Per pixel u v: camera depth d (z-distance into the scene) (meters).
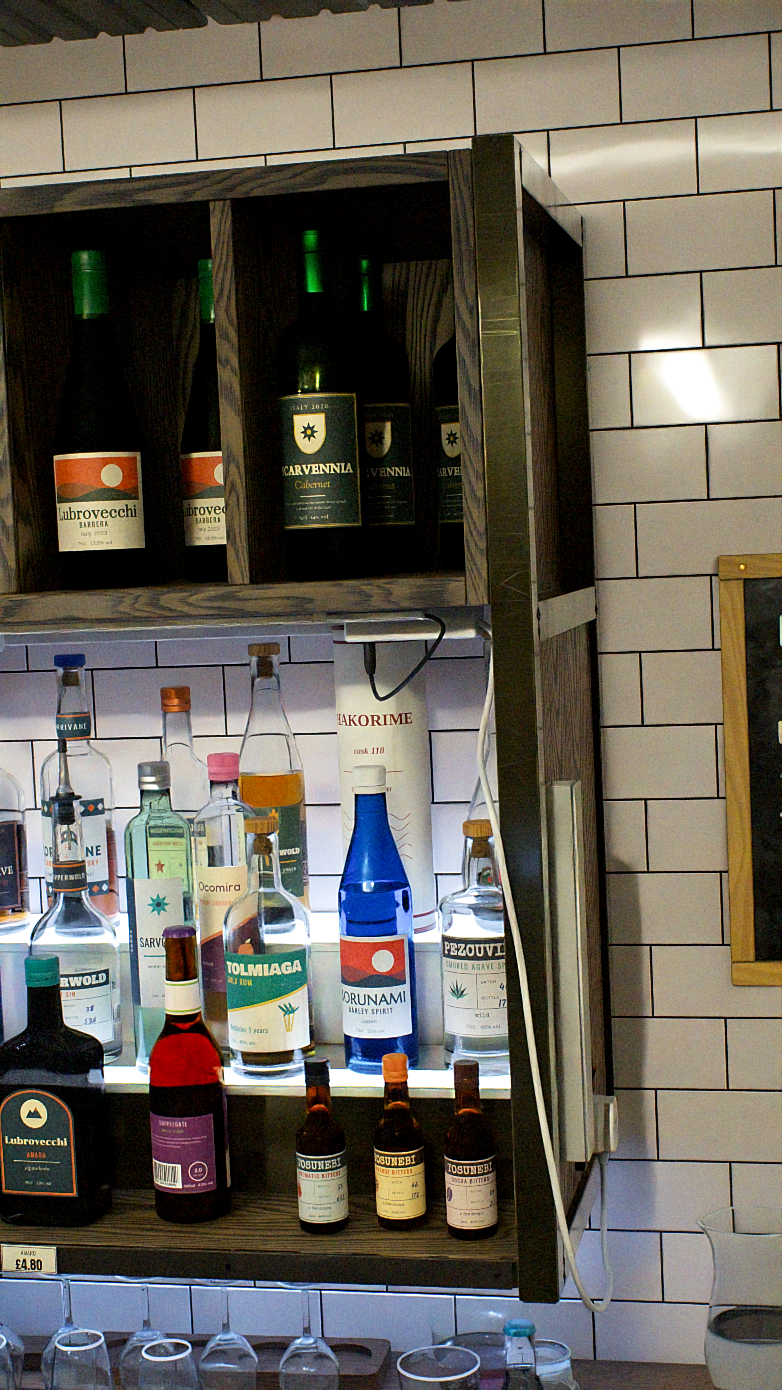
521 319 1.678
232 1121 1.955
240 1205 1.921
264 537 1.792
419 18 2.159
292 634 2.212
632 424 2.148
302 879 2.150
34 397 1.840
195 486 1.908
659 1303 2.220
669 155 2.116
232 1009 1.971
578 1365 2.223
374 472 1.932
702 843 2.168
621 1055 2.205
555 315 2.119
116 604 1.771
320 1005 2.095
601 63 2.123
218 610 1.752
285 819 2.133
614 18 2.116
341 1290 2.297
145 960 1.986
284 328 1.876
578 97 2.131
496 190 1.669
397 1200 1.826
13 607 1.792
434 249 2.084
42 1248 1.831
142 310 2.135
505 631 1.698
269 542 1.807
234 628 2.225
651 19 2.108
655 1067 2.199
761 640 2.129
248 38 2.199
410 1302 2.279
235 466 1.739
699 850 2.169
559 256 2.113
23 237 1.825
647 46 2.112
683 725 2.163
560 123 2.137
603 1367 2.215
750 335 2.114
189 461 1.911
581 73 2.128
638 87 2.117
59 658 2.187
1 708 2.324
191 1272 1.805
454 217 1.681
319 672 2.241
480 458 1.693
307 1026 1.974
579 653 2.054
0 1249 1.842
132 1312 2.352
